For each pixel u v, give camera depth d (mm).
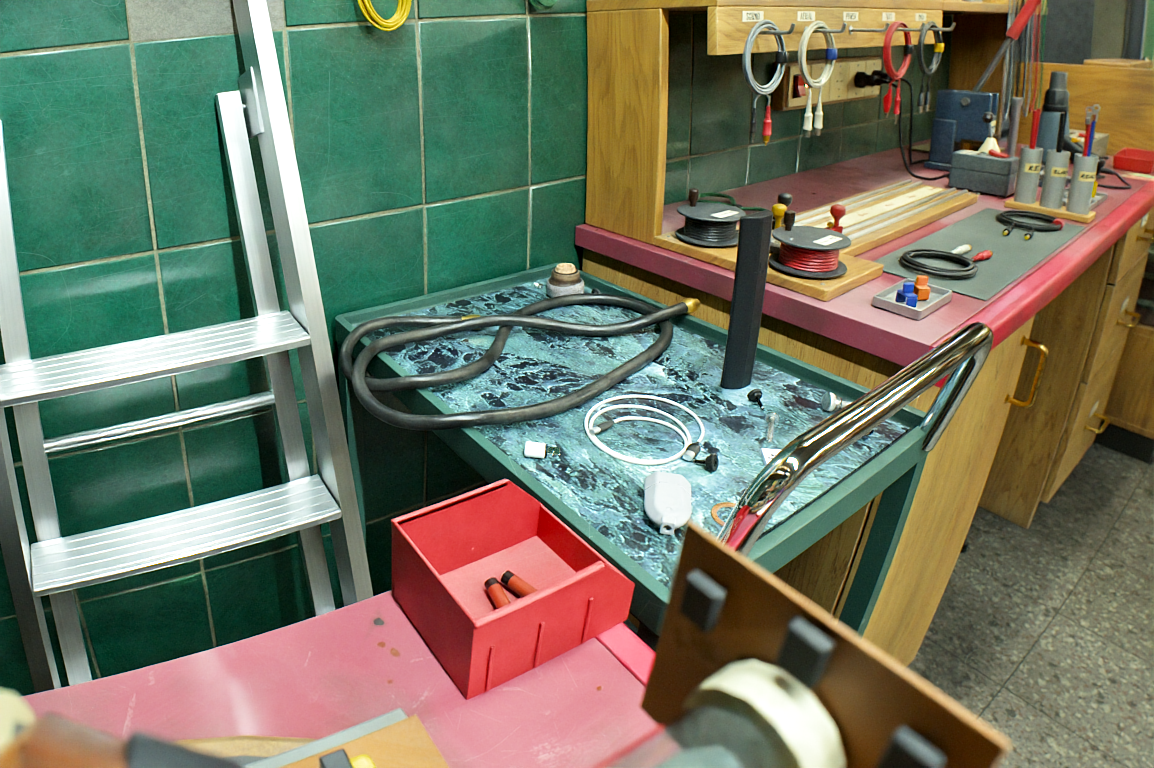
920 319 600
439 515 432
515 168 1014
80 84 788
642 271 955
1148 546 918
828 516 442
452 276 1014
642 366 716
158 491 925
